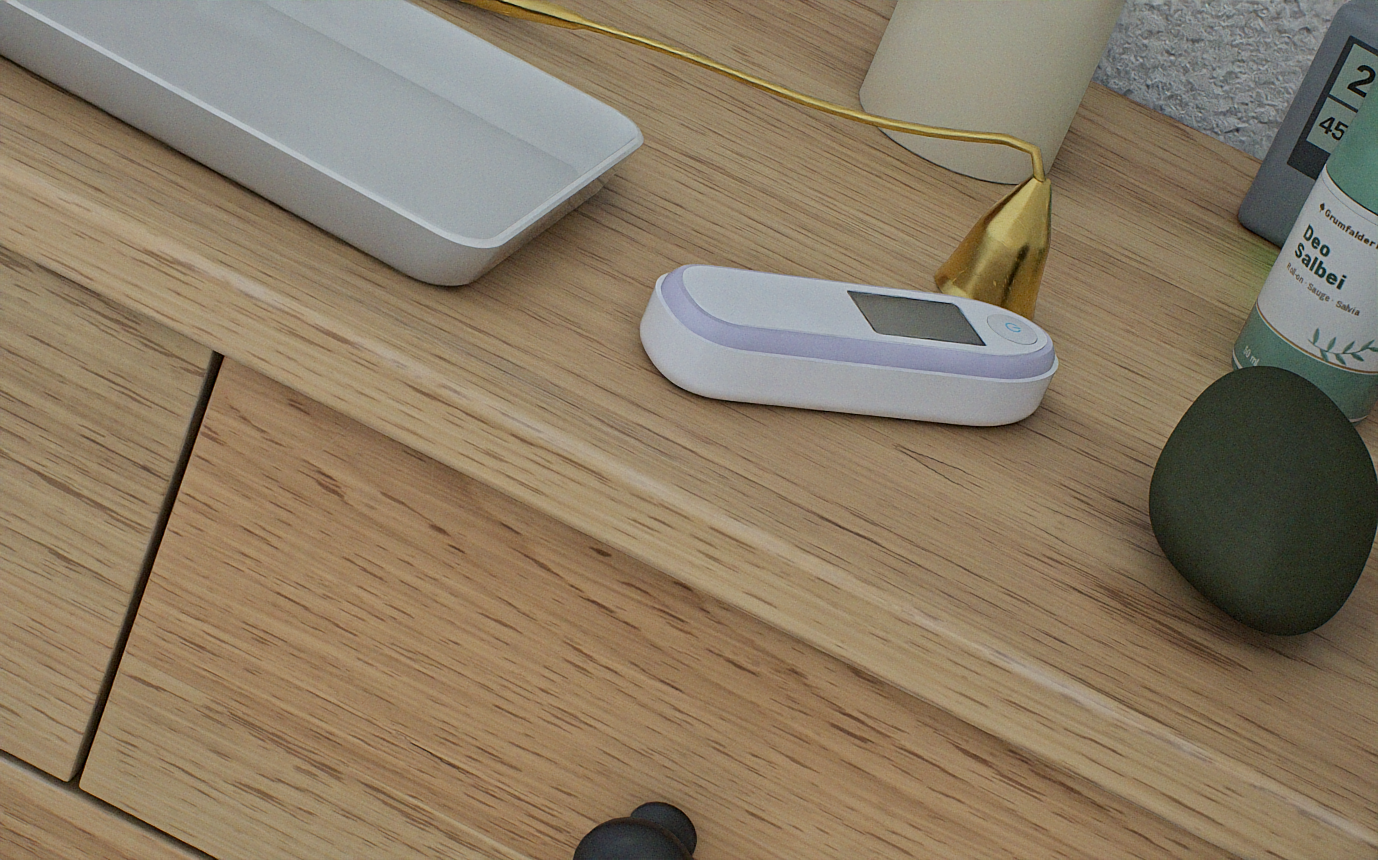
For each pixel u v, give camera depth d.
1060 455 0.991
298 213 0.948
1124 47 1.254
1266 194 1.166
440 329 0.928
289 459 0.943
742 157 1.085
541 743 0.954
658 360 0.944
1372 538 0.940
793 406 0.955
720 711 0.934
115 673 1.000
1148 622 0.929
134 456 0.958
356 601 0.954
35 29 0.953
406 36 1.040
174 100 0.944
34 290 0.946
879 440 0.961
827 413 0.964
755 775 0.938
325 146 0.982
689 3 1.172
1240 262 1.152
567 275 0.978
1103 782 0.894
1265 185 1.166
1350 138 1.039
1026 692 0.890
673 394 0.942
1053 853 0.920
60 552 0.978
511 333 0.939
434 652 0.953
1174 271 1.127
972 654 0.891
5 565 0.985
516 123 1.032
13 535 0.980
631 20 1.143
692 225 1.032
